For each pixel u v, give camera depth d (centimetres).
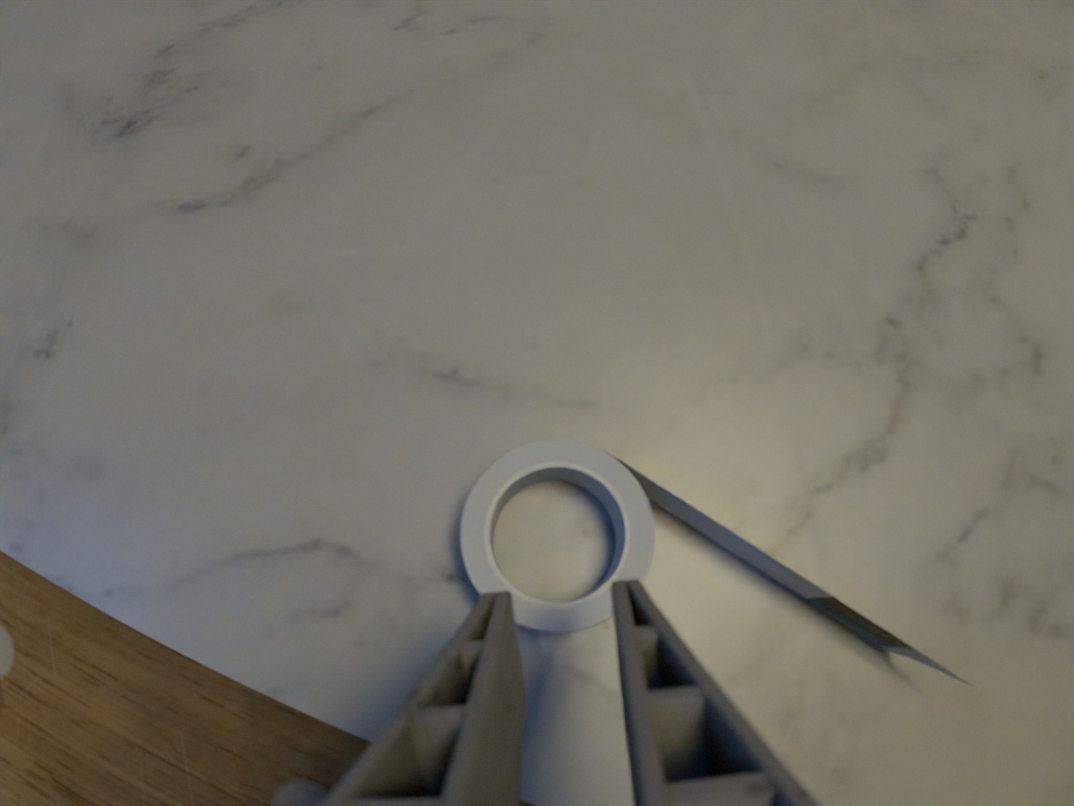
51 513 14.5
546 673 13.8
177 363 15.5
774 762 5.2
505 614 8.9
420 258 16.2
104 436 15.0
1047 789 12.9
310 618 14.0
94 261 16.3
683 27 18.3
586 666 13.8
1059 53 18.6
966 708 13.4
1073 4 19.4
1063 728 13.2
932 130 17.5
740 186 16.8
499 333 15.7
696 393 15.4
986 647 13.8
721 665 13.8
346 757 13.5
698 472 14.9
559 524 14.6
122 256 16.3
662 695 6.5
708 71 17.8
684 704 6.4
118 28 18.6
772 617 14.1
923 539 14.5
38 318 15.8
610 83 17.7
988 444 15.1
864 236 16.5
